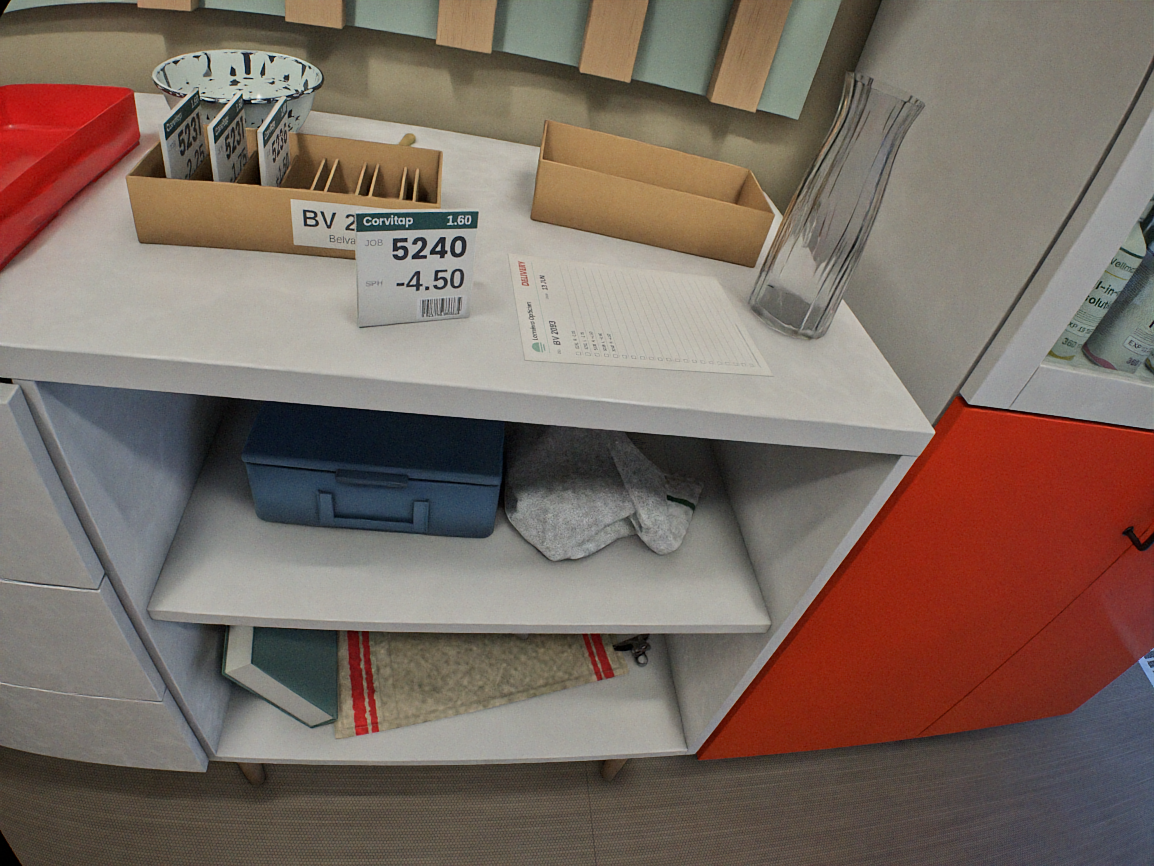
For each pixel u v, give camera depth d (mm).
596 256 584
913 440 507
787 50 701
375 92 693
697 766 1164
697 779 1146
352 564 634
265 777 971
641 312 529
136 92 643
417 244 407
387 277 412
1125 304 613
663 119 760
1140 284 596
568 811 1055
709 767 1167
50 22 568
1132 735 1416
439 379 408
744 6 644
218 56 577
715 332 534
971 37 550
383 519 654
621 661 977
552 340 469
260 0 593
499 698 889
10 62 579
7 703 583
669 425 458
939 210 592
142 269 418
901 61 653
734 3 655
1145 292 592
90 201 465
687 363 489
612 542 735
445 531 676
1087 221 434
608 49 658
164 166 421
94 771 891
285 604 585
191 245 449
